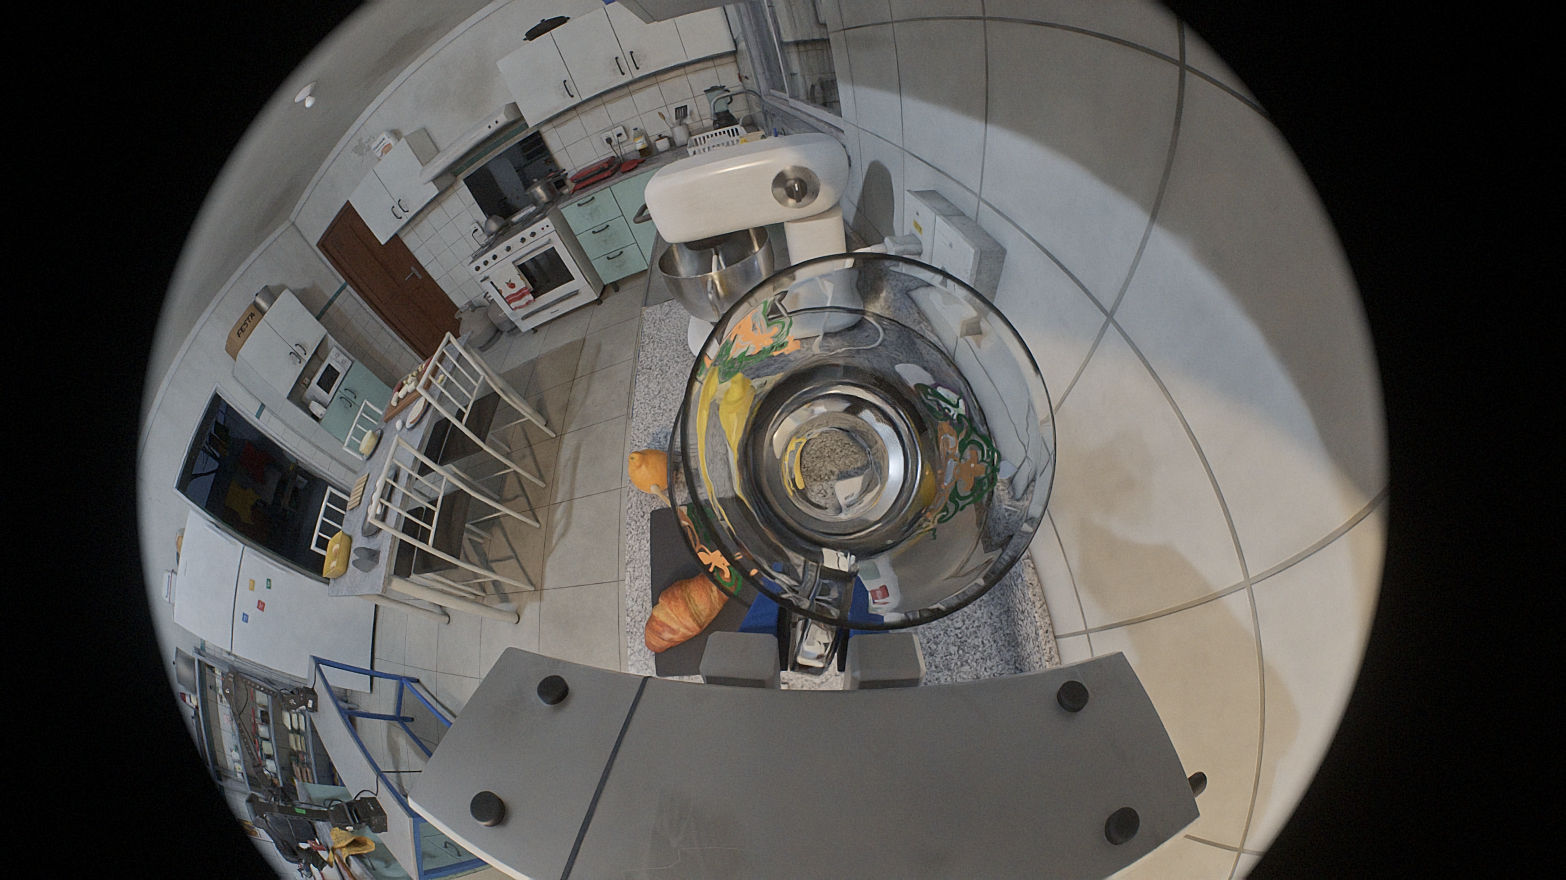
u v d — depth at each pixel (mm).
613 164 1851
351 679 1260
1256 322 55
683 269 647
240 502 1930
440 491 1117
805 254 529
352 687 1241
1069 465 269
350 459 1977
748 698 55
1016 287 276
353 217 1333
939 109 241
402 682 1288
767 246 534
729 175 400
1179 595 140
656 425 644
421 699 1218
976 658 378
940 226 307
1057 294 223
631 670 457
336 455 1874
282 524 3610
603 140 1768
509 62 878
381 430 1269
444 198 1702
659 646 445
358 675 1334
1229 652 84
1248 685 59
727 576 148
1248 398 74
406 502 1007
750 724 50
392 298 2245
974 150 233
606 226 2021
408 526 1300
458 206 1823
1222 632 94
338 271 1633
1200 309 93
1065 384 250
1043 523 328
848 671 69
